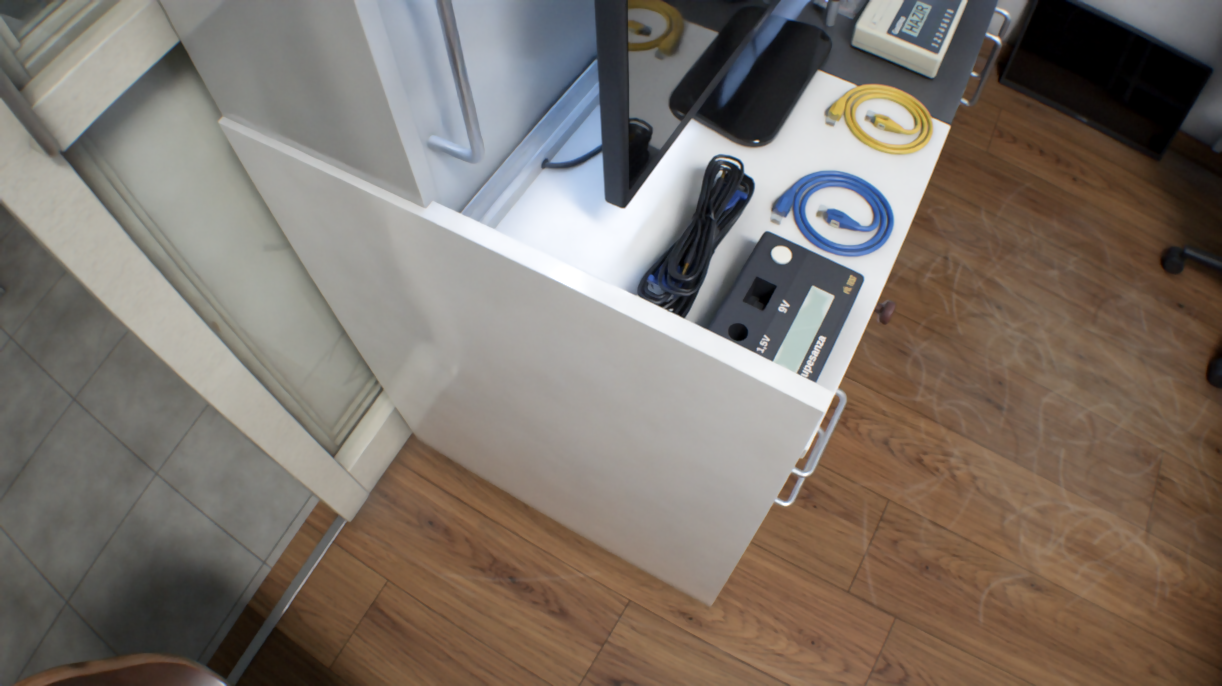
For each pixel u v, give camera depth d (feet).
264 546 4.291
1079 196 5.389
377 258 2.390
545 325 2.105
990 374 4.691
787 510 4.330
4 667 3.879
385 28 1.486
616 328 1.886
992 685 3.790
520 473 3.797
